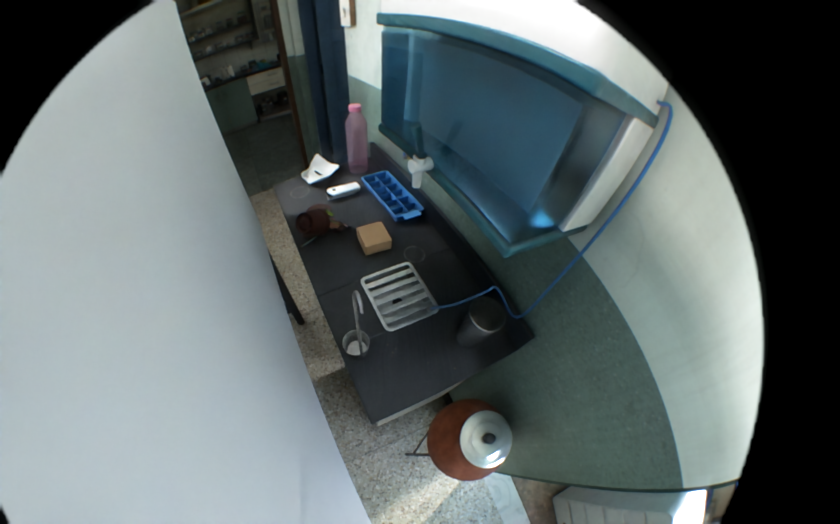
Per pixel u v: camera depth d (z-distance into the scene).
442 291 0.689
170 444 0.092
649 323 0.262
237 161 2.409
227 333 0.221
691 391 0.191
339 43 1.050
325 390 1.448
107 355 0.072
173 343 0.127
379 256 0.737
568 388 0.503
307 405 0.472
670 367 0.233
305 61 1.153
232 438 0.153
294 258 1.795
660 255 0.207
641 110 0.089
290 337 0.615
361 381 0.608
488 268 0.646
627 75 0.056
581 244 0.348
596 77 0.072
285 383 0.374
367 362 0.624
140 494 0.062
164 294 0.131
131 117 0.099
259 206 2.043
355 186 0.819
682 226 0.151
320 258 0.742
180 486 0.085
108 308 0.079
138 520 0.054
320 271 0.725
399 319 0.713
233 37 1.686
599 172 0.189
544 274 0.467
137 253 0.109
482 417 0.690
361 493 1.241
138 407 0.081
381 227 0.728
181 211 0.186
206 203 0.270
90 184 0.068
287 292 1.257
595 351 0.398
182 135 0.217
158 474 0.076
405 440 1.335
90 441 0.050
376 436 1.349
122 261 0.094
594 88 0.082
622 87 0.071
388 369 0.616
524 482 1.204
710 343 0.148
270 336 0.400
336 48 1.083
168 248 0.149
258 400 0.234
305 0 0.669
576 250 0.364
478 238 0.630
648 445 0.290
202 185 0.269
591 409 0.441
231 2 1.093
